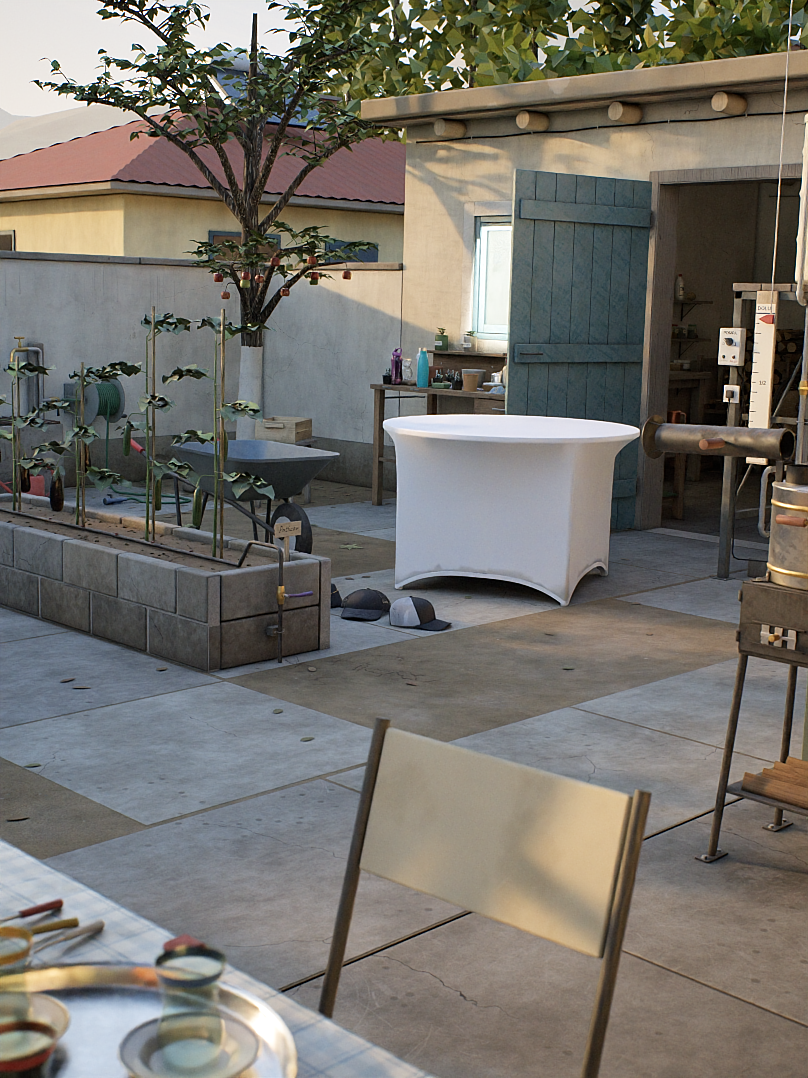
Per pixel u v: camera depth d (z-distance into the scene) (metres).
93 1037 1.160
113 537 6.044
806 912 3.237
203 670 5.165
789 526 3.342
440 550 6.617
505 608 6.364
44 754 4.197
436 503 6.583
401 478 6.630
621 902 1.527
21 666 5.174
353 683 5.063
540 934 1.587
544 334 8.003
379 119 9.534
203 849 3.508
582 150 8.701
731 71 7.597
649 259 8.428
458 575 6.604
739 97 7.832
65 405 6.302
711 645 5.767
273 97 9.261
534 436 6.302
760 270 12.609
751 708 4.869
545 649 5.632
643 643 5.774
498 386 8.728
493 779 1.657
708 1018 2.742
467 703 4.847
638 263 8.331
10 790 3.891
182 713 4.643
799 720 4.741
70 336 9.802
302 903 3.210
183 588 5.189
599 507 6.859
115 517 6.421
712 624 6.151
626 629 6.016
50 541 5.809
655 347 8.519
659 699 4.952
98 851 3.479
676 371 11.122
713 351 12.374
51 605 5.852
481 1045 2.621
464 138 9.346
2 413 9.515
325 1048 1.158
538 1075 2.524
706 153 8.095
